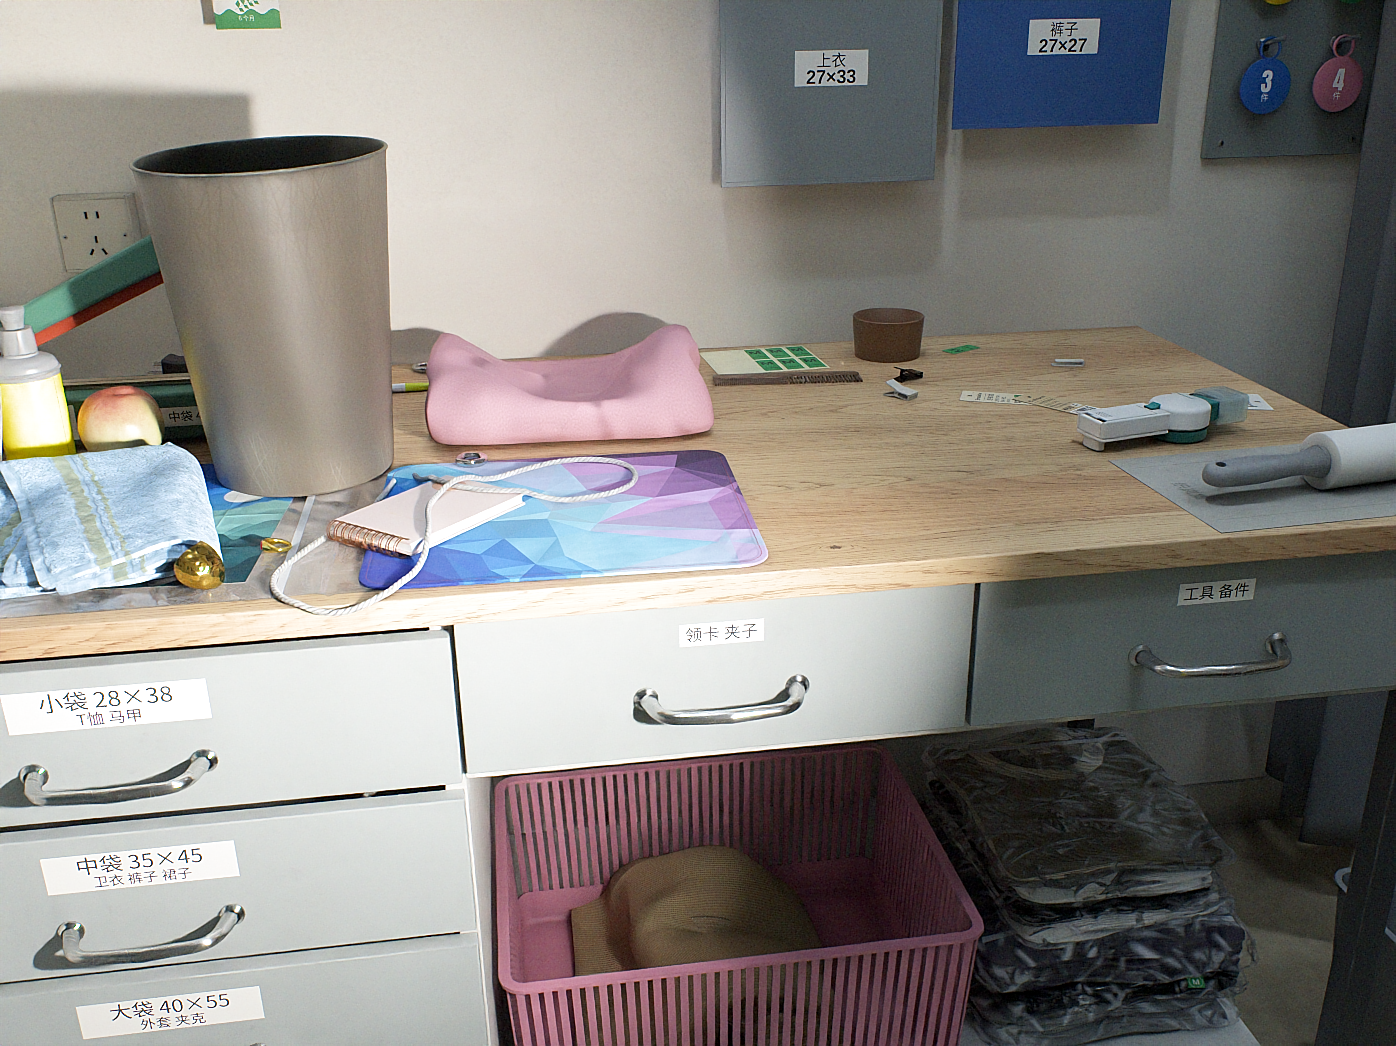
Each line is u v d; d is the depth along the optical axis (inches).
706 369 62.40
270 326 43.14
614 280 64.43
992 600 42.52
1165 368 61.34
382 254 46.40
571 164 62.07
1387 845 49.65
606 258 63.97
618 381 54.29
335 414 45.78
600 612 39.65
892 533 42.78
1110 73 62.79
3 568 39.17
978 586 42.42
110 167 59.03
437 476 48.31
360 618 38.51
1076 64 62.39
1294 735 74.07
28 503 43.63
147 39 57.35
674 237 64.10
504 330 64.51
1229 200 67.80
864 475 48.07
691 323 65.84
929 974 53.84
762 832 74.27
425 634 40.30
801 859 68.50
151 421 49.41
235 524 44.31
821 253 65.53
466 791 42.97
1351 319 68.49
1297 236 69.13
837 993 53.50
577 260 63.79
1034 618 43.02
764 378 60.46
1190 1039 59.03
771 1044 54.14
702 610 41.03
